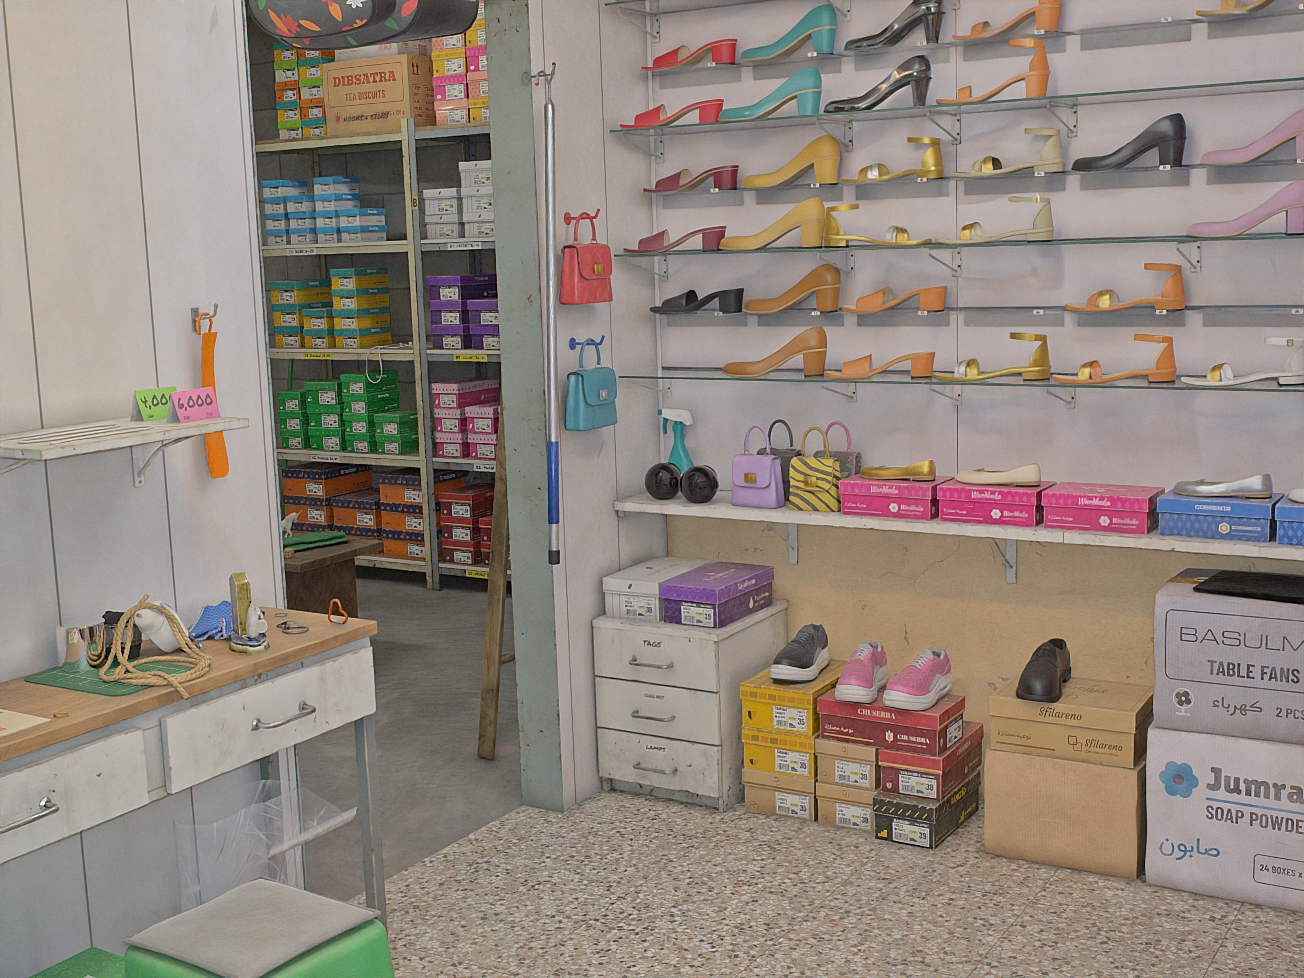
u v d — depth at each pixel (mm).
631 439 4164
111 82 2669
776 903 3386
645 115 3932
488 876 3583
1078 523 3488
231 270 2925
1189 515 3364
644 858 3658
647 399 4223
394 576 6905
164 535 2821
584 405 3829
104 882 2745
